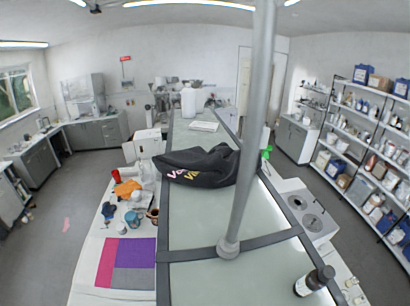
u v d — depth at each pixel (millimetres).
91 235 802
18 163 1696
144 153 1600
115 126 3328
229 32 3222
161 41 3107
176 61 3429
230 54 3529
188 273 236
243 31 3240
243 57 3592
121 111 3545
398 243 1004
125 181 1309
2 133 1515
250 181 174
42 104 2703
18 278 720
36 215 1617
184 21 2837
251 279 223
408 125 1021
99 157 3299
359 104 1707
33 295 669
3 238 1011
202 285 217
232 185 455
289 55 3629
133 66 3285
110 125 3289
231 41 3352
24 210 1613
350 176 2197
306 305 163
